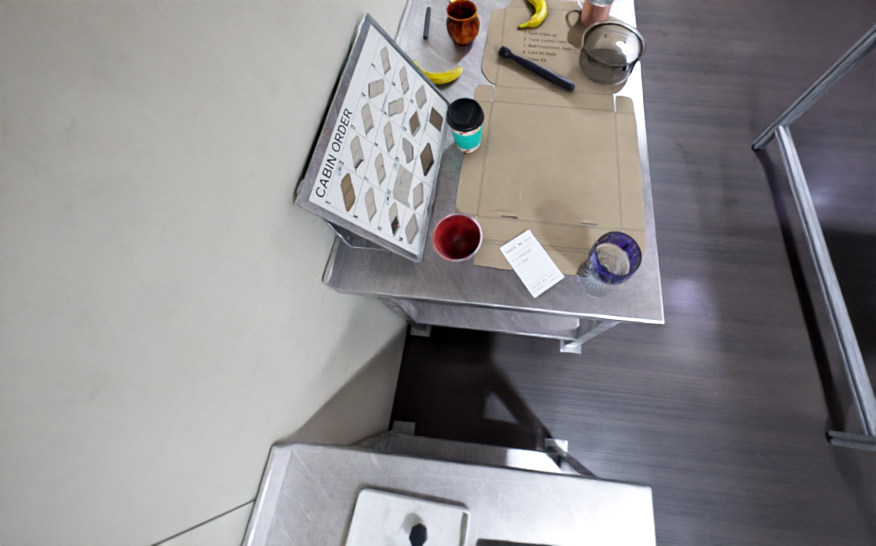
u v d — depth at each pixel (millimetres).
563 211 950
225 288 539
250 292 594
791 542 1317
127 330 403
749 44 2402
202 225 489
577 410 1496
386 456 723
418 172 941
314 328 810
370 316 1154
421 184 944
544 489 701
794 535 1326
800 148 2050
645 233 927
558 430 1466
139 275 410
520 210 951
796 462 1420
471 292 862
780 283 1722
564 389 1529
